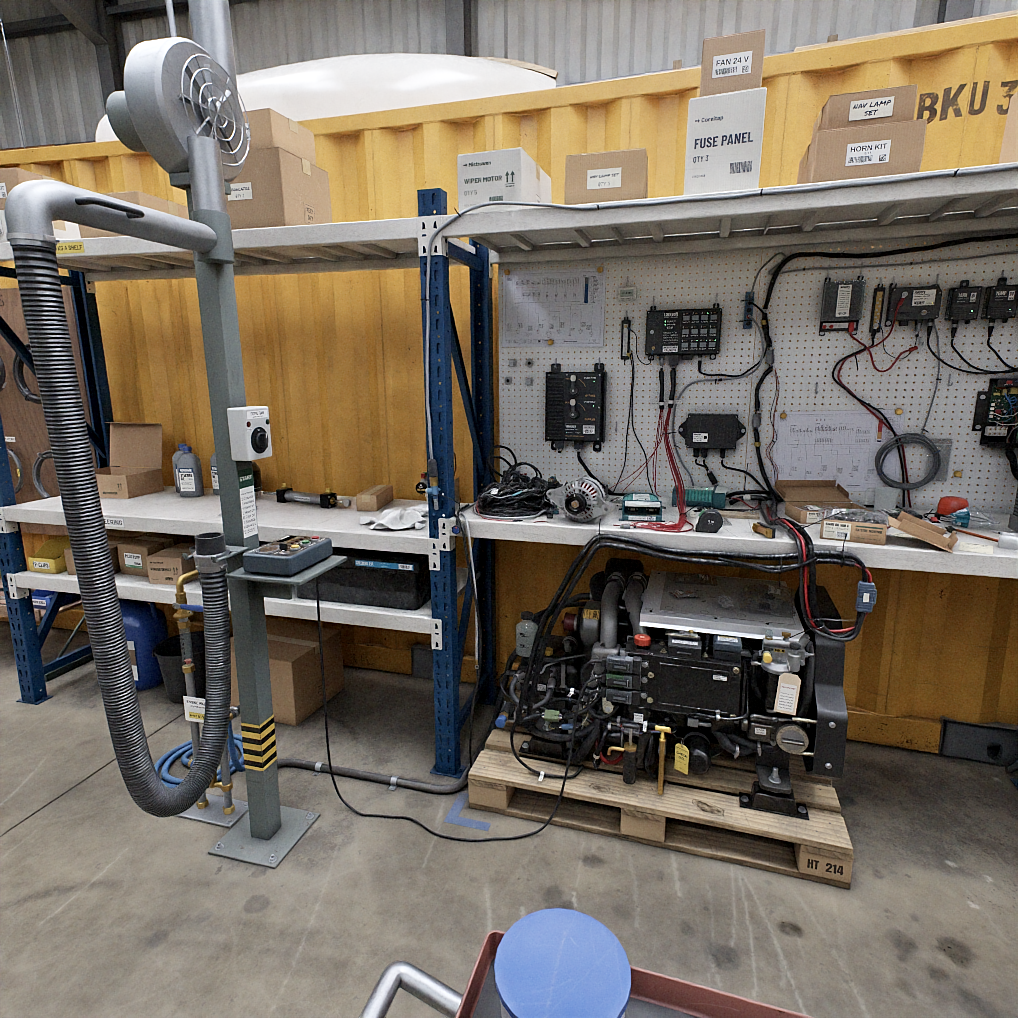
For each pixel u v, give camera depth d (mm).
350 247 2591
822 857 1948
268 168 2229
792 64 2287
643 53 4922
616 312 2530
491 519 2229
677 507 2409
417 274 2866
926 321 2245
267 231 2236
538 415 2703
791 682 1954
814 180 1770
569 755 2137
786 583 2672
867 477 2390
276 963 1723
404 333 2936
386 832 2178
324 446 3169
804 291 2331
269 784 2123
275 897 1928
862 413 2354
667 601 2258
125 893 1959
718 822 2017
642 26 4891
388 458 3048
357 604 2499
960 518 2094
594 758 2208
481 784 2244
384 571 2418
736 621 2092
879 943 1779
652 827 2091
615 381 2584
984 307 2176
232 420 1832
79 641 3726
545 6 5054
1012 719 2536
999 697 2533
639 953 1739
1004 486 2356
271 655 2821
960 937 1804
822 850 1939
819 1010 1600
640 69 4948
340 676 3102
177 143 1640
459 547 3057
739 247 2328
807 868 1968
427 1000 666
